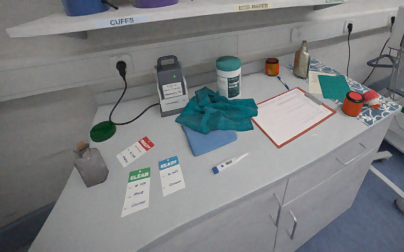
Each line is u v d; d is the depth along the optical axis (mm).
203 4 558
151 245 358
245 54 912
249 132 638
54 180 793
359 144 681
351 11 1232
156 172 488
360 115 683
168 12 477
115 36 704
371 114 683
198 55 814
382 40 1557
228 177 482
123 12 485
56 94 677
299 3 638
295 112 721
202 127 607
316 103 765
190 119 674
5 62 559
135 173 480
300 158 531
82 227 377
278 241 710
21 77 567
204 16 830
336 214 943
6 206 754
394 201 1096
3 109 629
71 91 697
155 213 394
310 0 654
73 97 707
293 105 761
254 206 507
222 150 568
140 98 807
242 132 639
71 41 642
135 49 696
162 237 365
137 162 514
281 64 1093
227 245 531
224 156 547
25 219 783
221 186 457
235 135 611
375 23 1306
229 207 453
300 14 1048
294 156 539
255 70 1029
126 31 716
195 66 895
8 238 783
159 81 667
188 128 637
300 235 806
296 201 628
